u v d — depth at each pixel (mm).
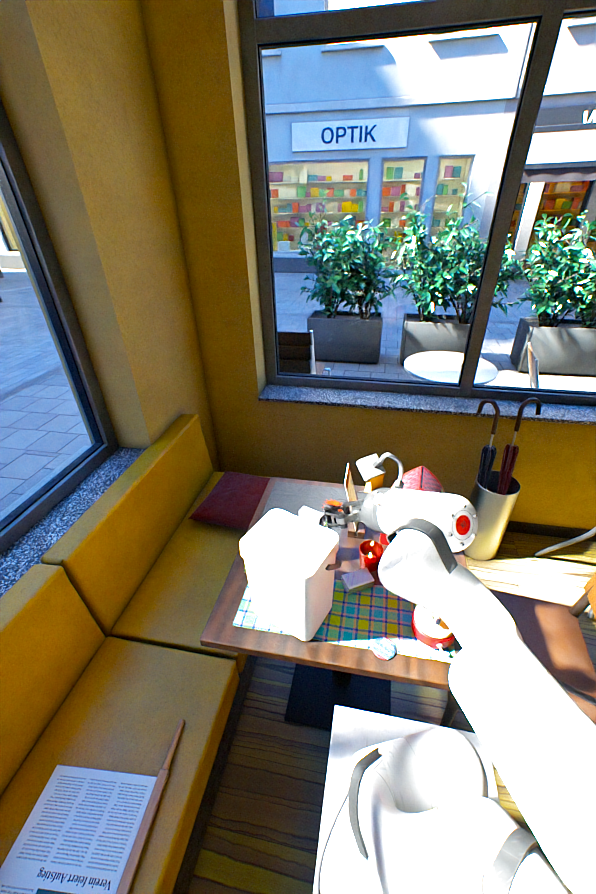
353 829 469
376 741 770
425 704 1526
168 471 1650
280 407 2146
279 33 1463
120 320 1401
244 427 2262
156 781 958
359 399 2071
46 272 1274
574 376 4261
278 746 1417
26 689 1016
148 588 1451
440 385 2093
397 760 487
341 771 731
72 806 933
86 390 1505
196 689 1149
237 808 1278
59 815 922
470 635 474
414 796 461
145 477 1490
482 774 484
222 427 2291
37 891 827
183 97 1488
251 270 1832
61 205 1209
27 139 1130
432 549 473
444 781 470
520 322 4382
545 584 1988
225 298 1875
